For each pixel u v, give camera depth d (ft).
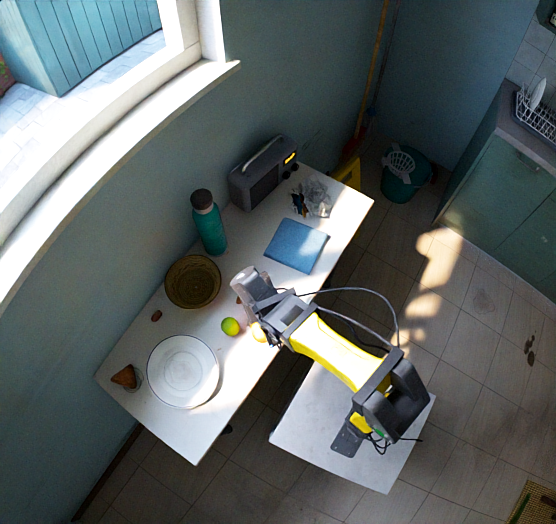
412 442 2.526
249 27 2.142
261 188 3.328
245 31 2.139
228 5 1.799
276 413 4.958
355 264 6.049
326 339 1.658
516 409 4.797
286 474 4.526
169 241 2.974
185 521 4.098
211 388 2.761
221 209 3.559
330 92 4.378
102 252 2.205
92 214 1.929
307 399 2.717
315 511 4.240
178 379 2.819
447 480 4.350
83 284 2.164
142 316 3.076
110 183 1.937
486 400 4.929
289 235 3.420
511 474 4.237
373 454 2.496
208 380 2.809
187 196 2.848
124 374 2.741
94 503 4.066
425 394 1.469
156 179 2.345
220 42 2.038
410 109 6.462
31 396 2.025
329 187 3.728
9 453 1.890
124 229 2.311
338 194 3.689
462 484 4.284
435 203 6.680
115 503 4.122
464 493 4.200
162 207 2.605
